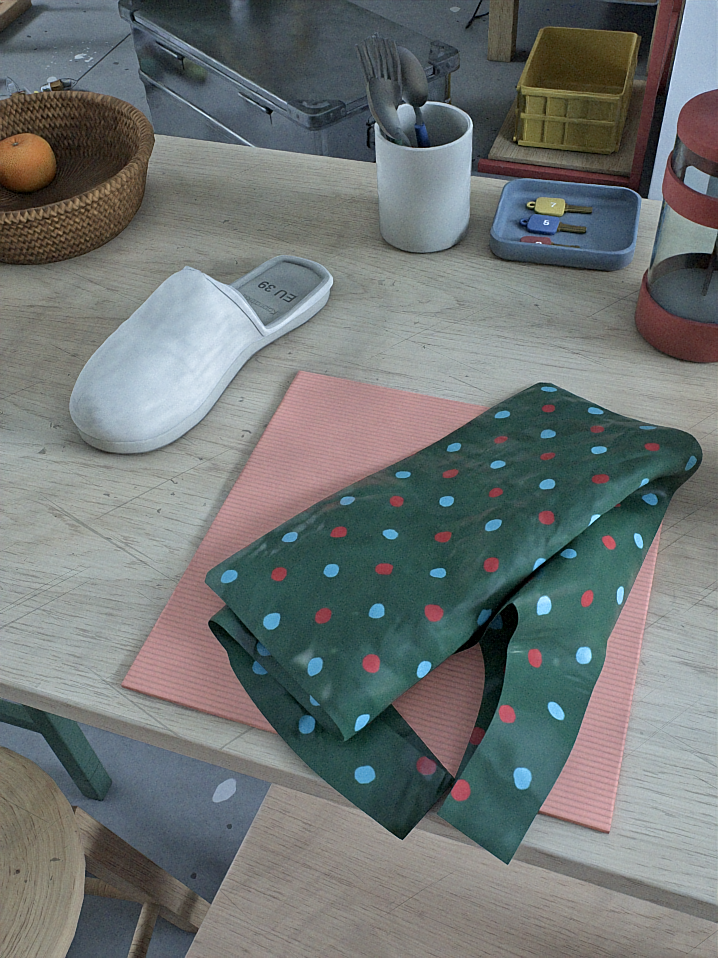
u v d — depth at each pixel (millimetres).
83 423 693
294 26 2138
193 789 1308
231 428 729
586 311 802
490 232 851
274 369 773
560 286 827
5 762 866
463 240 880
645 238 868
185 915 1104
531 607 542
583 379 746
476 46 2806
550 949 735
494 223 858
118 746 1357
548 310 806
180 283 730
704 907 489
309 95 1913
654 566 618
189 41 2113
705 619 594
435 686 568
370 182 956
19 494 695
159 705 573
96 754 1350
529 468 633
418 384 752
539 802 501
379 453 699
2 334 822
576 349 770
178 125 2378
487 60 2742
